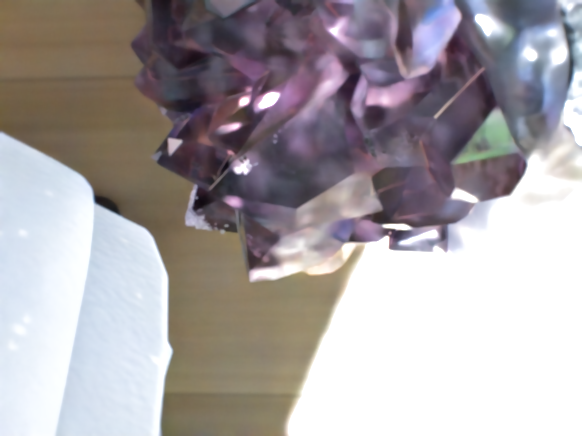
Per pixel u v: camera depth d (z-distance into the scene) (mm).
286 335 170
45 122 163
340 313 168
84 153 164
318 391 173
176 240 167
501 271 163
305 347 170
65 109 162
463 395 170
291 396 174
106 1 156
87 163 164
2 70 161
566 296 163
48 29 158
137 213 166
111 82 160
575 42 96
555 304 163
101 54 159
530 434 171
